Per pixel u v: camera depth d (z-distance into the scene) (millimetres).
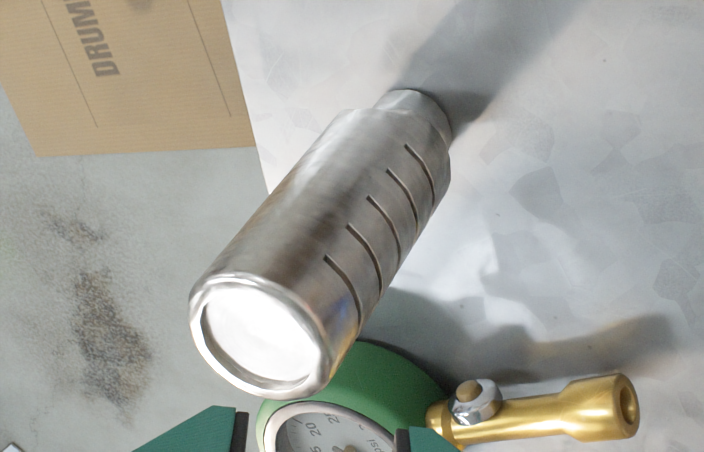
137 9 1446
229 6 269
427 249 287
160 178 1613
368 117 239
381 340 313
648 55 232
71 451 2140
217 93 1472
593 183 255
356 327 208
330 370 202
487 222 274
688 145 240
